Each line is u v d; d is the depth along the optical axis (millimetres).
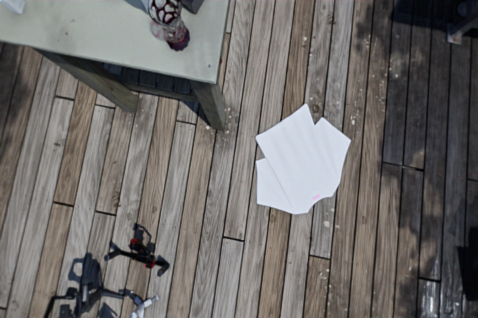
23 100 1606
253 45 1661
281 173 1561
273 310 1480
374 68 1650
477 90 1640
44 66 1632
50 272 1493
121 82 1375
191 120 1601
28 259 1500
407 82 1656
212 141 1588
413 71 1651
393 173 1575
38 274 1491
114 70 1633
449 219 1547
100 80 1188
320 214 1544
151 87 1370
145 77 1356
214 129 1596
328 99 1625
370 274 1507
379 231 1536
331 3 1699
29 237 1514
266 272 1503
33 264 1497
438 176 1576
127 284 1489
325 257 1518
